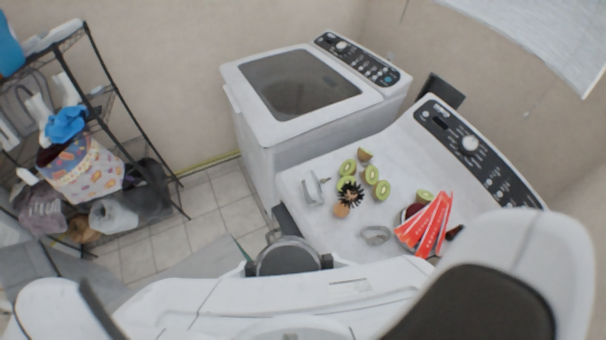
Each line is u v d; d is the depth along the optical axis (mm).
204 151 1451
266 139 595
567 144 454
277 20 982
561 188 511
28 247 402
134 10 569
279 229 603
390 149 644
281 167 718
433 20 836
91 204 922
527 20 436
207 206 1423
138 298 77
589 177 348
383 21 1115
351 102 706
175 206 1122
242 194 1528
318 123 645
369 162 589
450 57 856
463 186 523
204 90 1086
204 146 1415
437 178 565
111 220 868
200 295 94
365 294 91
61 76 454
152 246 1162
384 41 1186
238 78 808
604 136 268
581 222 289
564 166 485
